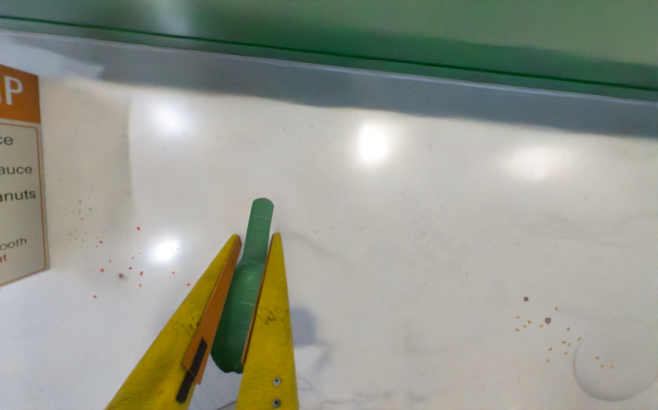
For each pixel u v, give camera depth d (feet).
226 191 0.607
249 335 0.348
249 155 0.597
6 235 0.536
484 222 0.614
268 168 0.600
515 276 0.629
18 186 0.551
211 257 0.625
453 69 0.508
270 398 0.281
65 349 0.654
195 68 0.575
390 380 0.661
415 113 0.585
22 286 0.635
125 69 0.576
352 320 0.643
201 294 0.404
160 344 0.335
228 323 0.622
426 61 0.494
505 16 0.336
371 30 0.404
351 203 0.609
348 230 0.617
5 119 0.522
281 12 0.381
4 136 0.522
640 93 0.536
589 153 0.594
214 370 0.660
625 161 0.596
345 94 0.581
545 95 0.580
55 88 0.581
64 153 0.598
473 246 0.620
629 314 0.639
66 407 0.673
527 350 0.651
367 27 0.397
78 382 0.665
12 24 0.528
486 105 0.583
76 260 0.627
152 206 0.611
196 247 0.623
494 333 0.646
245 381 0.297
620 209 0.609
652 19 0.312
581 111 0.584
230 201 0.610
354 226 0.616
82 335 0.650
